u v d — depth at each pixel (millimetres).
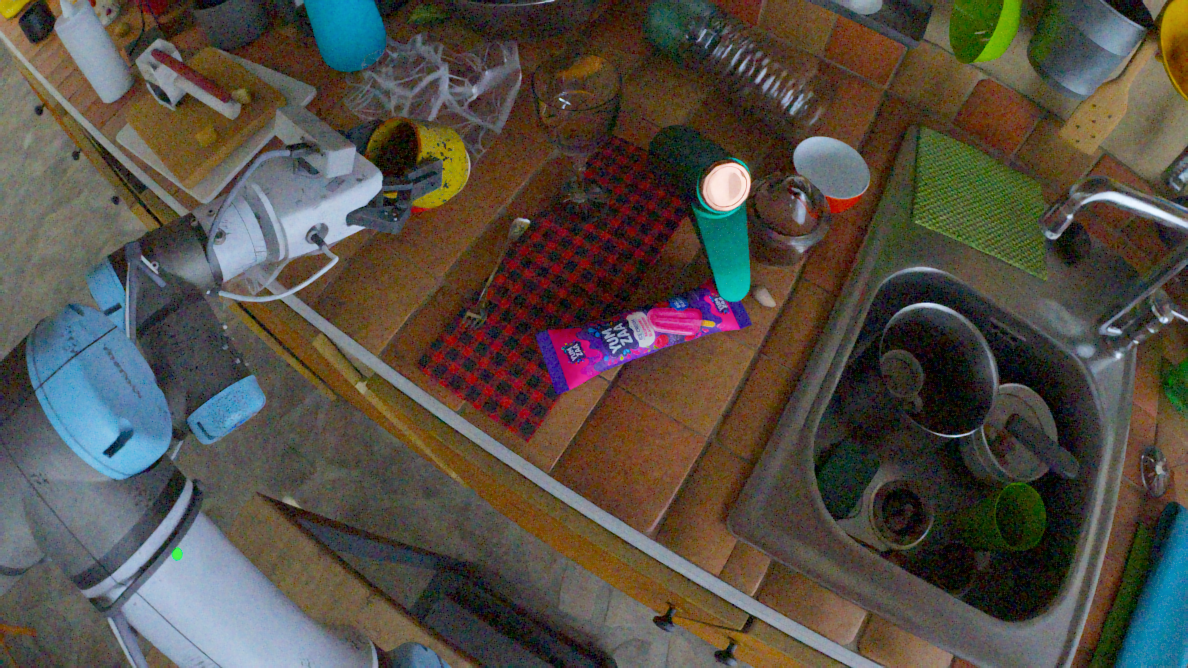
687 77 726
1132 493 472
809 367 539
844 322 562
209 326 367
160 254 350
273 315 632
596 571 1025
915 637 428
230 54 759
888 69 702
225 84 699
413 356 547
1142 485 474
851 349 550
